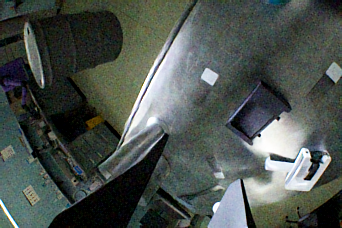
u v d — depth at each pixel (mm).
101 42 1165
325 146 180
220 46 216
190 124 328
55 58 867
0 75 1036
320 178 205
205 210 494
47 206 1520
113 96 1942
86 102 2494
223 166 336
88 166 1778
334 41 114
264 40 176
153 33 1185
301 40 144
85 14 1039
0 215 944
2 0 768
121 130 2267
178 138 370
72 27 910
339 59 119
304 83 168
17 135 1783
